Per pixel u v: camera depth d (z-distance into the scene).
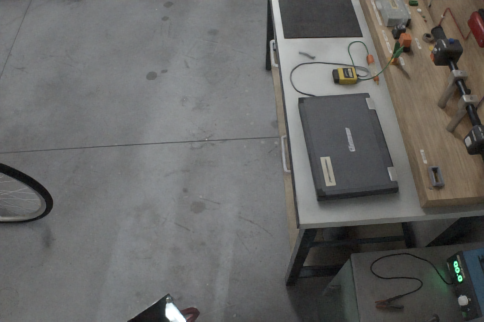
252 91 2.254
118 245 1.834
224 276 1.752
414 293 0.997
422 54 1.129
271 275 1.748
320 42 1.226
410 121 1.011
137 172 2.022
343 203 0.959
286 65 1.181
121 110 2.220
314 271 1.601
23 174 1.481
